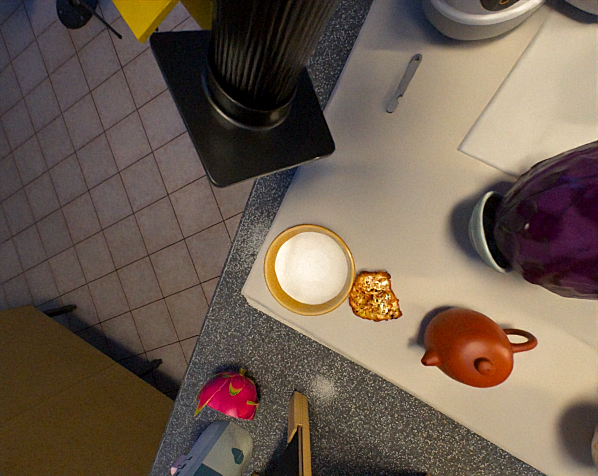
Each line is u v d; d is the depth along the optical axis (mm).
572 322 285
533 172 231
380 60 323
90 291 1685
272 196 380
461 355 253
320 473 383
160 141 1472
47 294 1799
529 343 253
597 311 278
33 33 1699
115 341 1650
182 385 446
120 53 1515
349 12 337
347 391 365
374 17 323
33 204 1788
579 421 288
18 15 1727
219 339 418
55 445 926
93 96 1589
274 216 381
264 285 384
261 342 398
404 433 347
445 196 312
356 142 337
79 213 1674
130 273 1586
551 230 192
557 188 192
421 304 326
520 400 302
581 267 186
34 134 1749
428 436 339
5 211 1872
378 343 343
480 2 243
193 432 443
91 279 1677
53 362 1229
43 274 1799
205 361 428
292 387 388
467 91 300
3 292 1928
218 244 1406
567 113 276
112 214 1599
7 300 1921
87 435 994
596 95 269
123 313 1621
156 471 470
